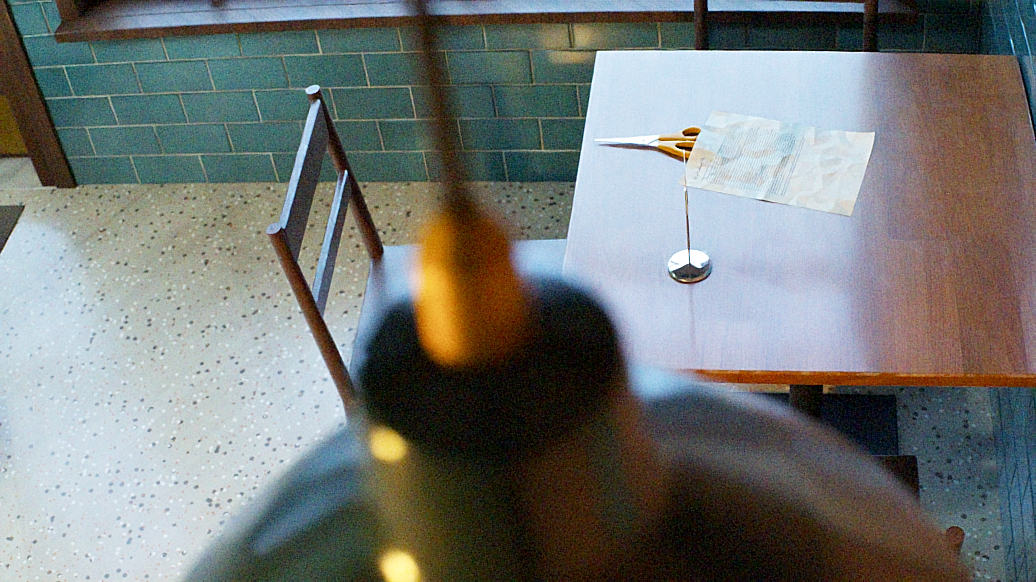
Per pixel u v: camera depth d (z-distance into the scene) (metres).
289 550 0.354
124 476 3.058
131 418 3.179
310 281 3.432
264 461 3.046
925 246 2.216
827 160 2.388
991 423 2.876
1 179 3.893
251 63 3.440
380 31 3.322
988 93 2.471
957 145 2.379
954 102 2.463
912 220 2.261
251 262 3.507
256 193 3.696
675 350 2.125
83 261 3.591
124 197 3.758
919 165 2.354
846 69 2.563
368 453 0.301
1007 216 2.242
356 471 0.348
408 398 0.291
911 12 3.004
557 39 3.270
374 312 0.313
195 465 3.059
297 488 0.376
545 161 3.537
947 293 2.138
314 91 2.514
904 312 2.122
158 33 3.332
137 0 3.422
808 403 2.663
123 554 2.904
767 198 2.336
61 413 3.215
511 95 3.405
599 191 2.399
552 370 0.290
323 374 3.209
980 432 2.864
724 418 0.375
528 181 3.591
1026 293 2.117
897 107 2.469
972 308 2.110
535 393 0.287
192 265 3.526
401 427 0.288
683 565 0.322
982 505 2.734
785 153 2.410
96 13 3.407
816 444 0.416
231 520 0.450
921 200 2.292
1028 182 2.293
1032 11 2.391
